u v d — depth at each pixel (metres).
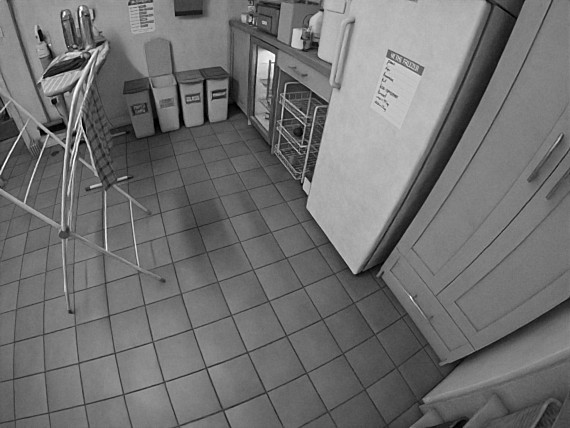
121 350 1.031
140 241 1.455
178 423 0.866
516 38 0.490
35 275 1.188
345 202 1.307
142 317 1.158
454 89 0.645
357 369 1.097
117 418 0.826
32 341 0.947
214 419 0.899
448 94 0.658
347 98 1.067
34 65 1.505
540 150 0.540
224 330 1.176
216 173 1.925
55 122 1.878
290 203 1.787
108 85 1.987
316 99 1.933
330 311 1.294
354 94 1.021
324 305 1.314
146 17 1.737
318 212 1.580
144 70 2.063
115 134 2.162
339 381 1.055
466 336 0.918
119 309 1.164
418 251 1.108
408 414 0.948
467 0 0.483
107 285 1.238
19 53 1.371
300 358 1.120
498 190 0.704
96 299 1.174
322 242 1.590
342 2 0.970
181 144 2.148
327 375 1.072
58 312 1.081
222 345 1.126
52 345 0.964
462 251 0.882
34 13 1.246
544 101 0.492
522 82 0.530
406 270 1.196
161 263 1.377
